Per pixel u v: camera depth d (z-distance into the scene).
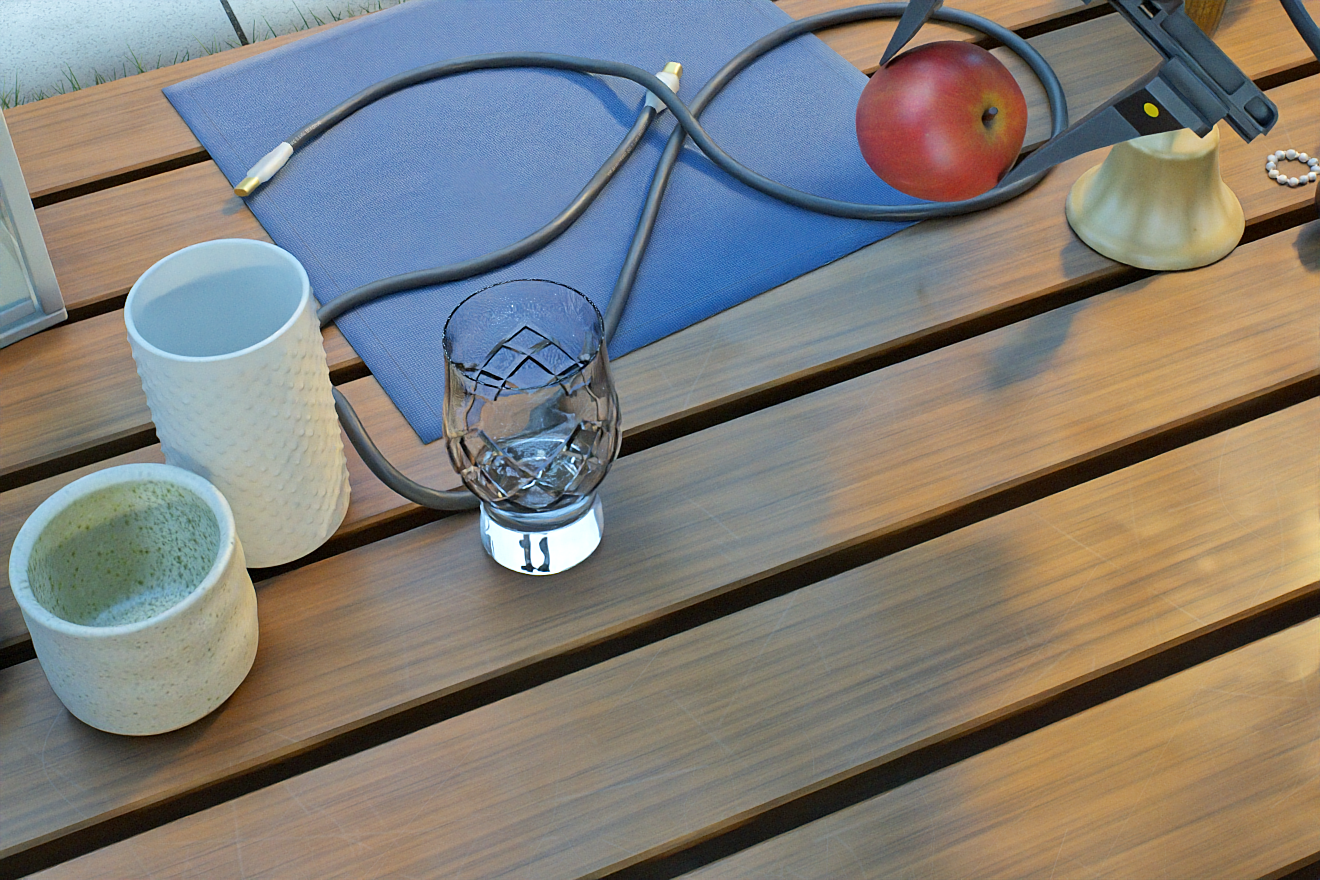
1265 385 0.809
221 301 0.750
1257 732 0.678
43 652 0.678
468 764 0.686
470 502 0.775
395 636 0.733
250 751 0.696
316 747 0.701
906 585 0.738
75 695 0.681
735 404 0.825
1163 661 0.715
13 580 0.671
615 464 0.795
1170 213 0.862
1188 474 0.773
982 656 0.710
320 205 0.937
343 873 0.655
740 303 0.867
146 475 0.710
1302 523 0.750
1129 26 1.018
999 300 0.859
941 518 0.770
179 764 0.693
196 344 0.756
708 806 0.668
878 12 1.033
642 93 0.994
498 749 0.691
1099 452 0.787
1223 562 0.738
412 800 0.676
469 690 0.717
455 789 0.679
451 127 0.980
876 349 0.841
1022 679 0.701
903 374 0.826
